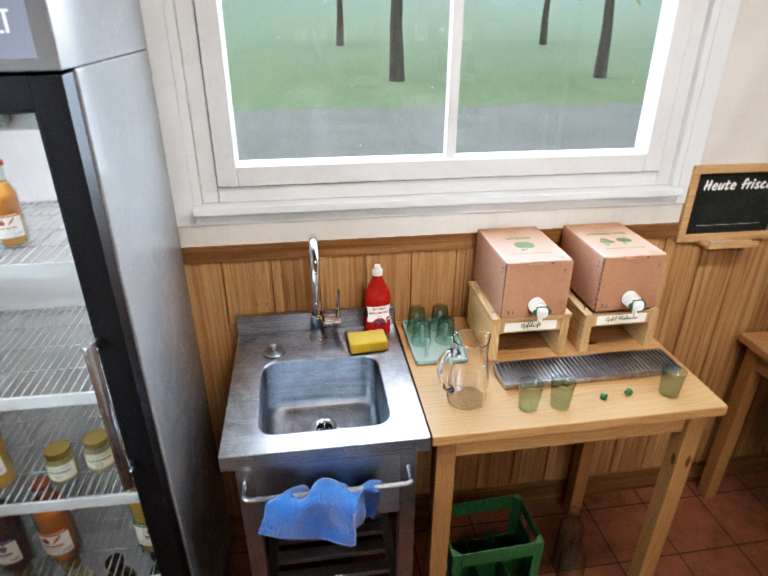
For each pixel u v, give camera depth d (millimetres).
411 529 1415
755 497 2250
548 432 1321
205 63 1364
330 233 1607
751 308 1960
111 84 1044
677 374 1494
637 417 1342
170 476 1282
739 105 1610
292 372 1566
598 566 1973
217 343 1714
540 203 1652
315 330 1631
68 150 872
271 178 1514
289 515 1207
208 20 1323
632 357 1534
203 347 1713
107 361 1048
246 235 1573
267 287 1654
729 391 2130
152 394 1185
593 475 2221
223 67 1374
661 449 2220
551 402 1388
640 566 1682
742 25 1507
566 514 2181
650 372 1477
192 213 1516
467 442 1297
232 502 2016
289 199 1561
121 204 1062
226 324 1689
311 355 1577
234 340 1718
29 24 792
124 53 1135
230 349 1730
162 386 1266
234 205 1519
